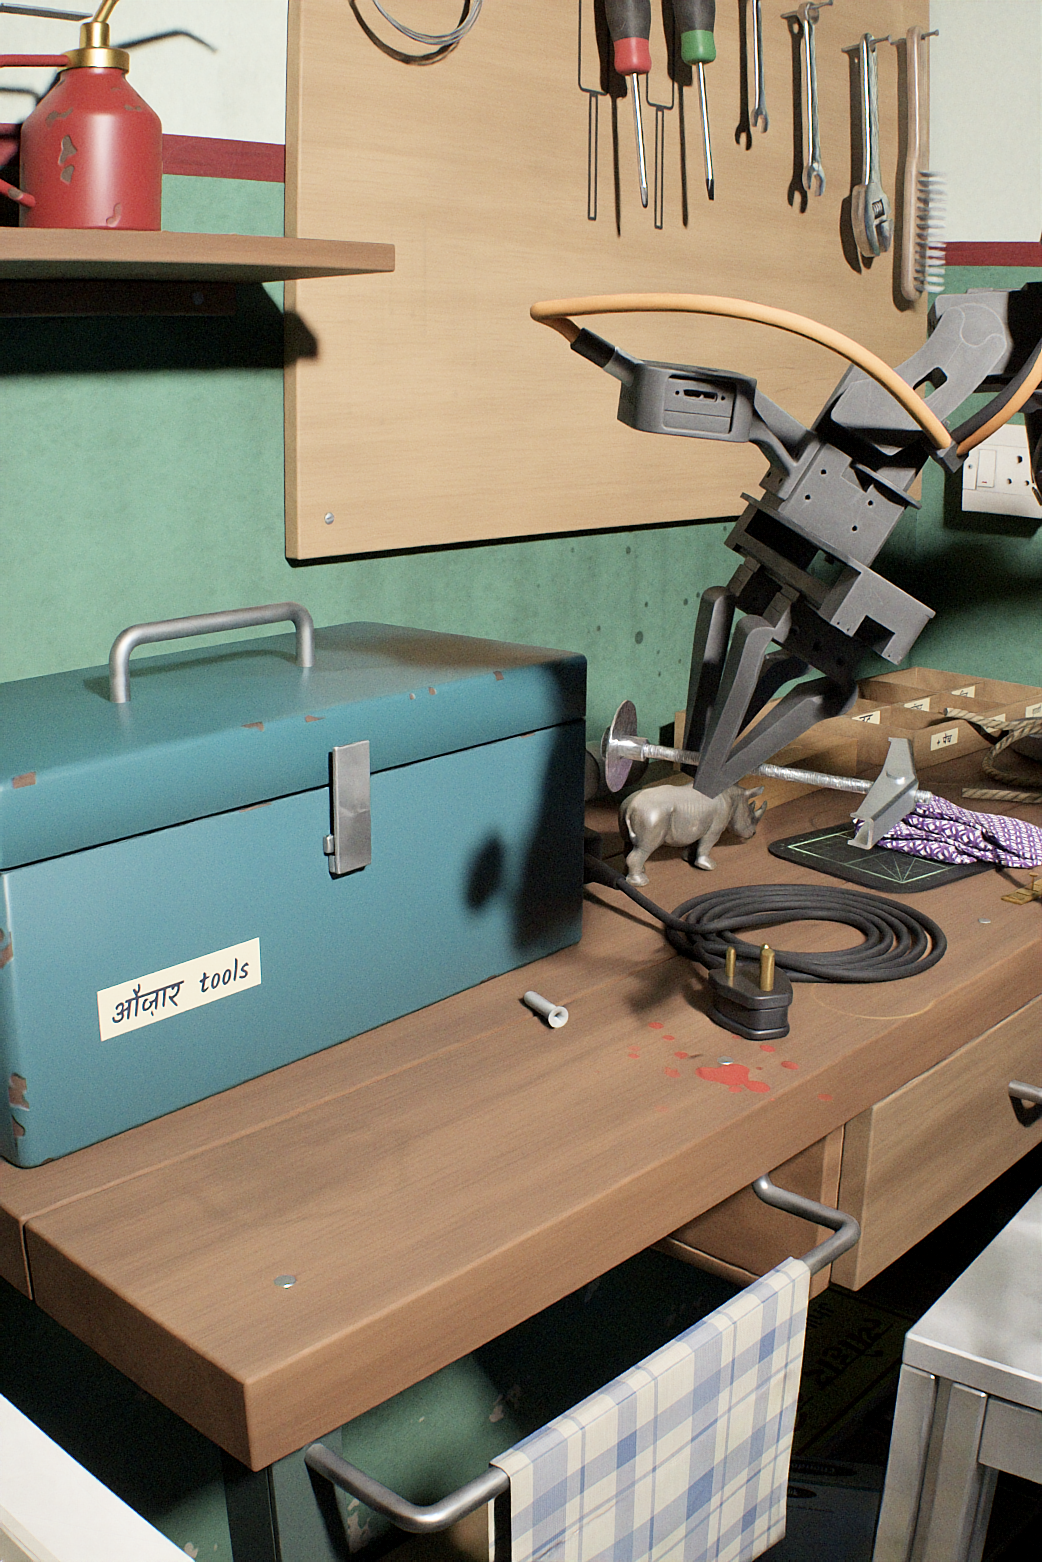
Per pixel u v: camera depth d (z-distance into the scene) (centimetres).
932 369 60.1
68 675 79.9
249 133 92.3
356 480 102.1
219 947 69.2
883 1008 81.5
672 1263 150.1
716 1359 65.1
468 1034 78.1
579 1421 58.8
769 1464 71.2
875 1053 78.3
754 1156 71.2
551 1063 74.9
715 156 123.7
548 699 84.6
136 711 71.5
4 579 86.0
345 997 76.1
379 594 107.5
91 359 87.4
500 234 107.6
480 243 106.4
